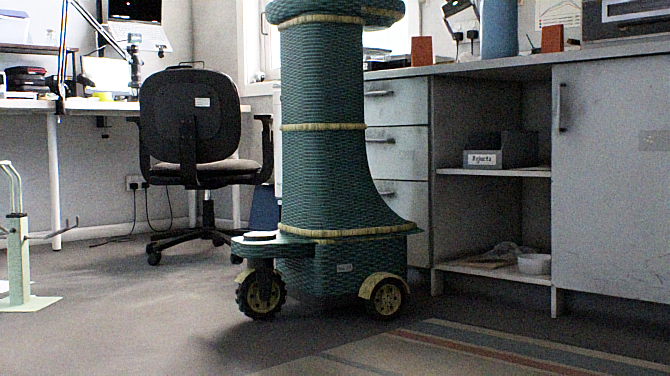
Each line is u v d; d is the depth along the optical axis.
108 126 4.088
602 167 2.027
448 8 2.771
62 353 1.897
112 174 4.213
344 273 2.149
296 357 1.830
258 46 4.214
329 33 2.124
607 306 2.113
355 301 2.181
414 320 2.179
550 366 1.716
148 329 2.124
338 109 2.150
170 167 3.229
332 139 2.146
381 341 1.948
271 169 3.403
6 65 3.783
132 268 3.142
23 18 3.621
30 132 3.881
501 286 2.369
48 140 3.621
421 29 3.246
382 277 2.145
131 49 3.803
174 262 3.279
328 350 1.873
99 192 4.162
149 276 2.951
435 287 2.509
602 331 2.027
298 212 2.204
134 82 3.788
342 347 1.898
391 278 2.173
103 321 2.227
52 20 3.940
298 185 2.201
